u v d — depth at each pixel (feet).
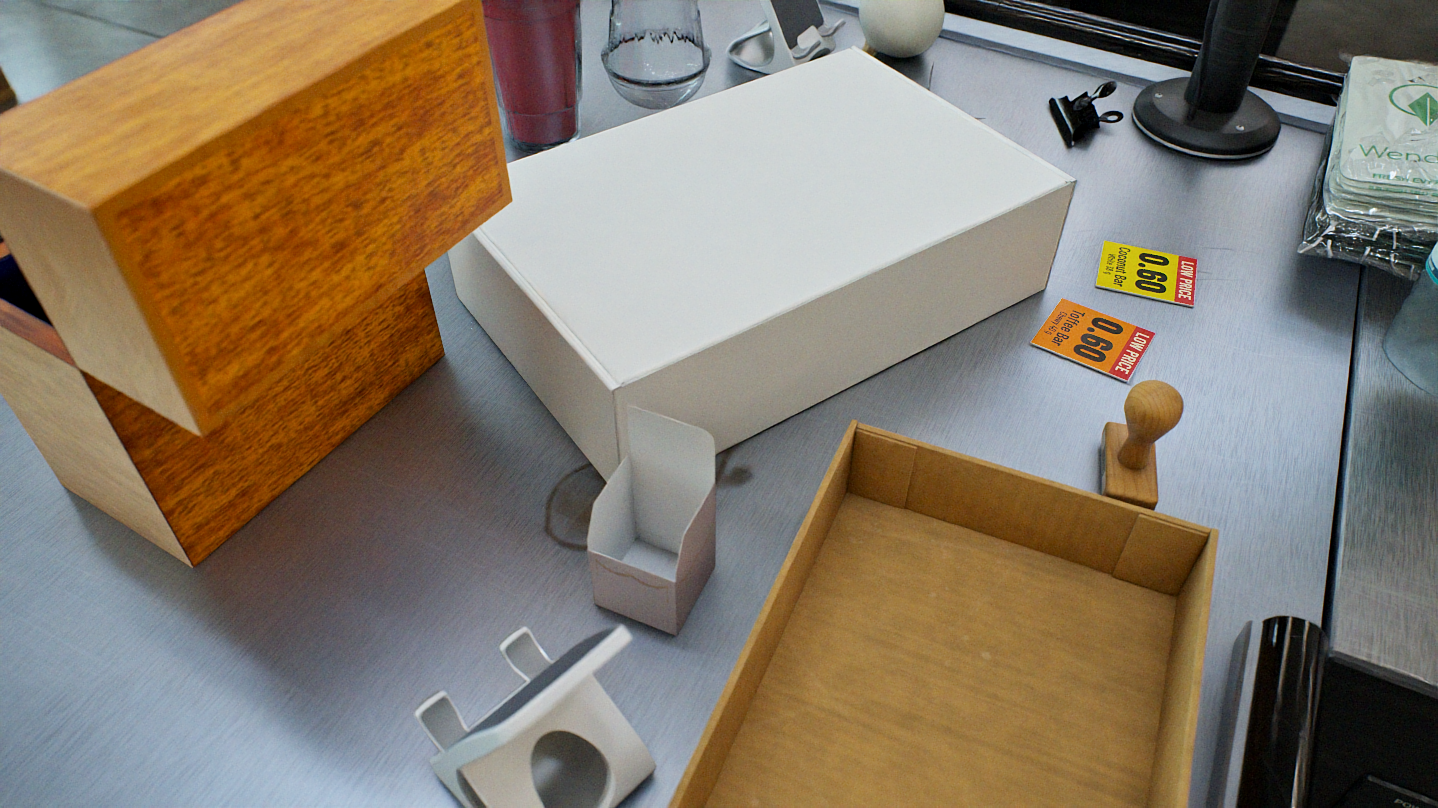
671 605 1.808
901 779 1.673
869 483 2.050
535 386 2.274
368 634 1.873
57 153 1.311
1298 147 3.033
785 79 2.666
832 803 1.645
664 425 1.763
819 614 1.891
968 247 2.258
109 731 1.740
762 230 2.208
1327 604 1.931
